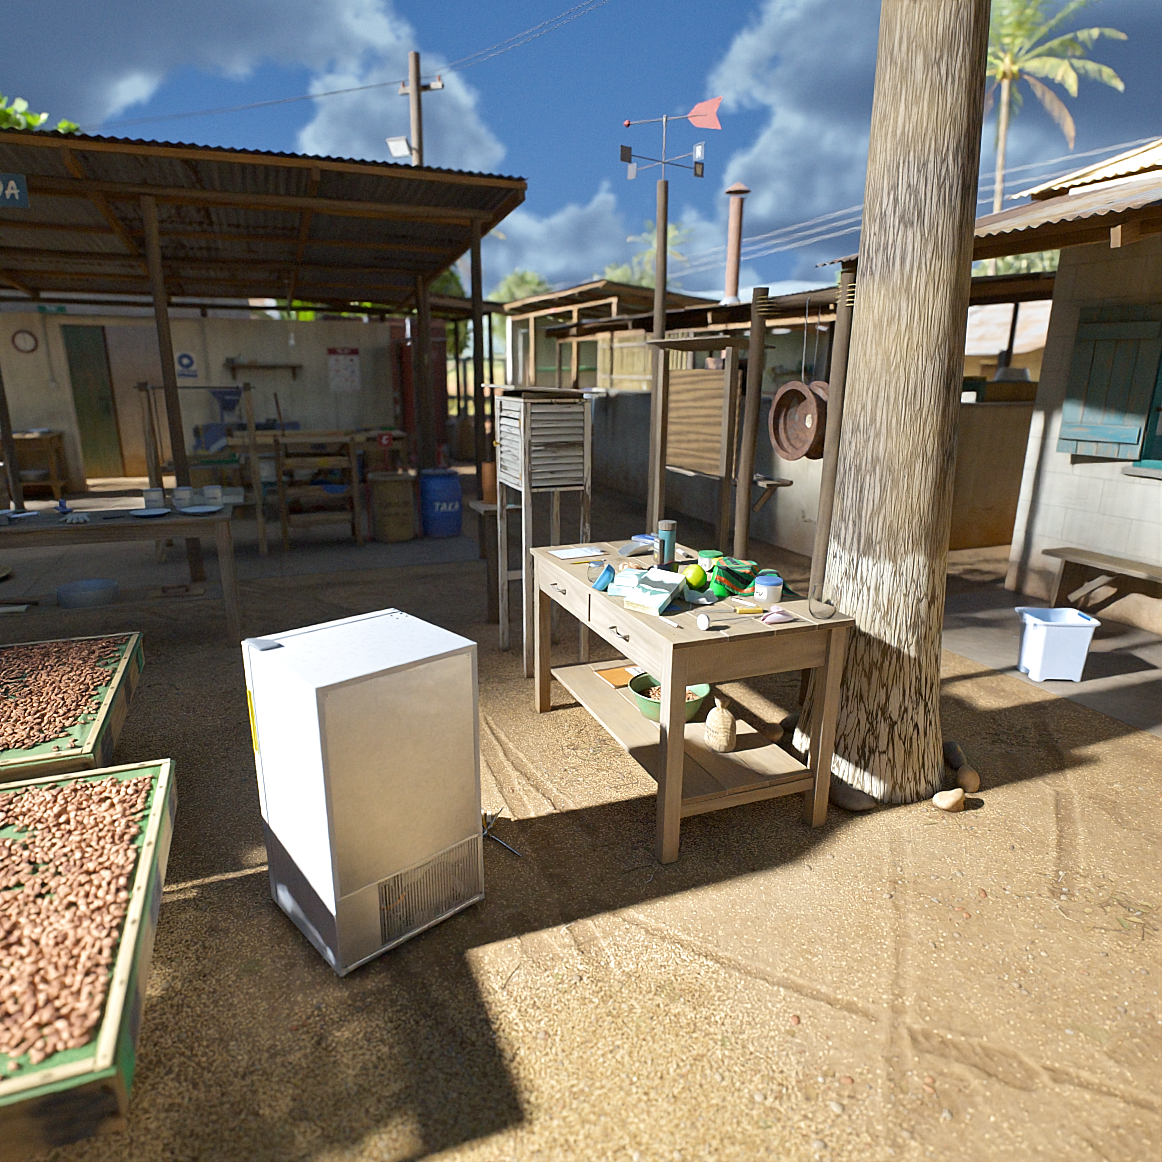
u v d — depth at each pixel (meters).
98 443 11.245
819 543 3.652
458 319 14.800
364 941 2.138
